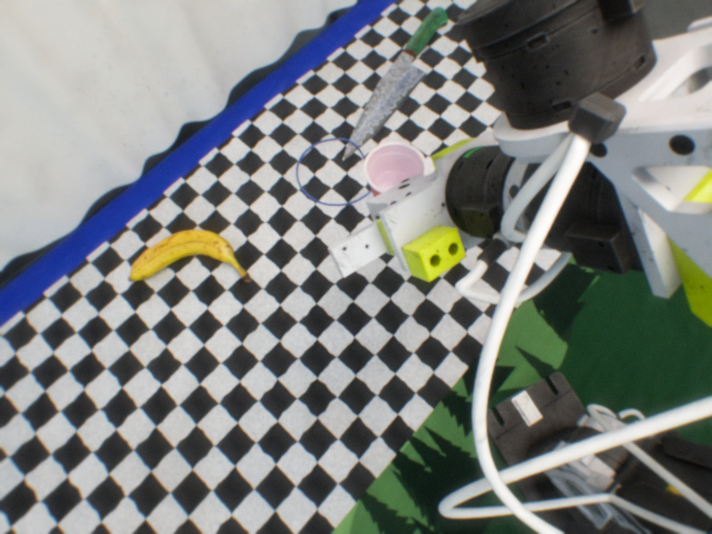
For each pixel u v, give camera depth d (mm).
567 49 152
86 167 676
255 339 640
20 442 592
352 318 649
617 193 166
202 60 694
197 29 664
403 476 575
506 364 625
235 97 1157
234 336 642
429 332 640
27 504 562
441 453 584
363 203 717
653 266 177
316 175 738
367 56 830
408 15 866
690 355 625
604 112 127
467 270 673
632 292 659
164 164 754
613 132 134
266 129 773
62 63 554
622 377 616
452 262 262
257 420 600
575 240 187
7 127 551
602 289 662
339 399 608
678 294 657
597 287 663
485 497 565
